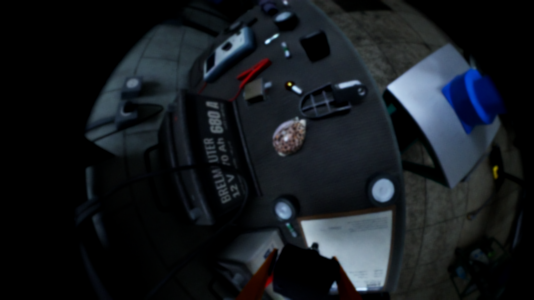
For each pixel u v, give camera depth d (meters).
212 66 0.194
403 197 0.215
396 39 0.346
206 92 0.278
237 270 0.216
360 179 0.235
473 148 0.116
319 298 0.098
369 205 0.245
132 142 0.152
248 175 0.294
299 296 0.105
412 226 0.941
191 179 0.169
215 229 0.426
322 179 0.262
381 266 0.276
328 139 0.229
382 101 0.167
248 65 0.209
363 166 0.224
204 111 0.179
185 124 0.144
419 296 1.128
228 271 0.227
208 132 0.194
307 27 0.128
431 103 0.142
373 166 0.217
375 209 0.239
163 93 0.211
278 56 0.183
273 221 0.349
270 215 0.345
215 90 0.265
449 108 0.120
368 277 0.302
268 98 0.234
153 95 0.175
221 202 0.217
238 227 0.422
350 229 0.273
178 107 0.131
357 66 0.150
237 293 0.260
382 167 0.211
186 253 0.298
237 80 0.235
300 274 0.095
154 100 0.187
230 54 0.172
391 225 0.235
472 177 0.512
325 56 0.159
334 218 0.278
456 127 0.129
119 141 0.105
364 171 0.227
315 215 0.293
